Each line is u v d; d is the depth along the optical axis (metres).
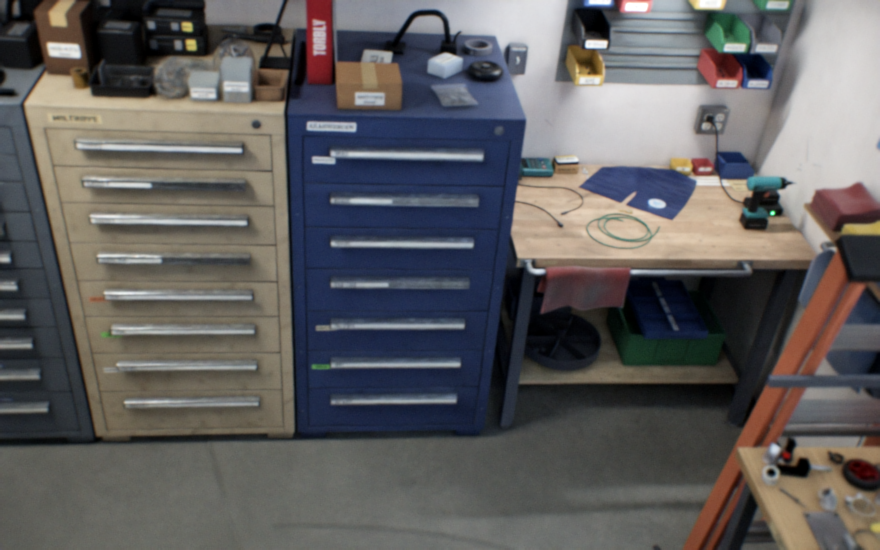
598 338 3.817
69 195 2.867
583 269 3.150
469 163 2.919
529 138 3.715
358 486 3.434
